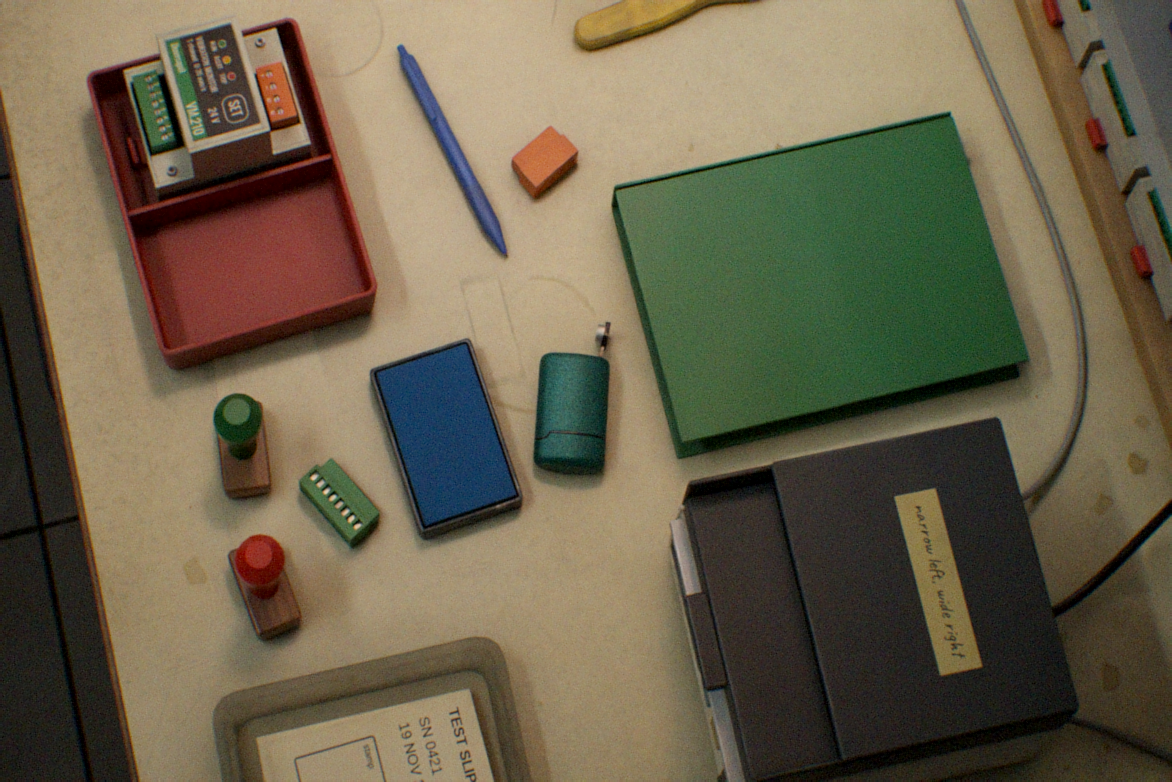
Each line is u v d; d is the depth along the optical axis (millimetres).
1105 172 1419
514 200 1408
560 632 1325
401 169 1410
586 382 1355
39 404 2298
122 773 2188
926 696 1215
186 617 1314
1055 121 1449
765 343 1361
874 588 1231
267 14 1437
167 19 1432
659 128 1430
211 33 1361
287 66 1423
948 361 1365
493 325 1382
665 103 1436
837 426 1375
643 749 1307
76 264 1377
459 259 1394
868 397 1355
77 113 1408
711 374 1353
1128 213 1408
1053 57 1442
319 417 1357
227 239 1384
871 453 1255
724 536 1253
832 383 1356
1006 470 1257
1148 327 1388
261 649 1311
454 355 1360
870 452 1256
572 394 1351
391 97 1425
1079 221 1428
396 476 1348
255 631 1301
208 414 1353
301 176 1388
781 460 1253
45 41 1422
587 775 1300
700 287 1370
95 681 2214
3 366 2308
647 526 1348
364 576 1328
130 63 1388
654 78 1440
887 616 1227
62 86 1413
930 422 1380
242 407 1288
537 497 1350
